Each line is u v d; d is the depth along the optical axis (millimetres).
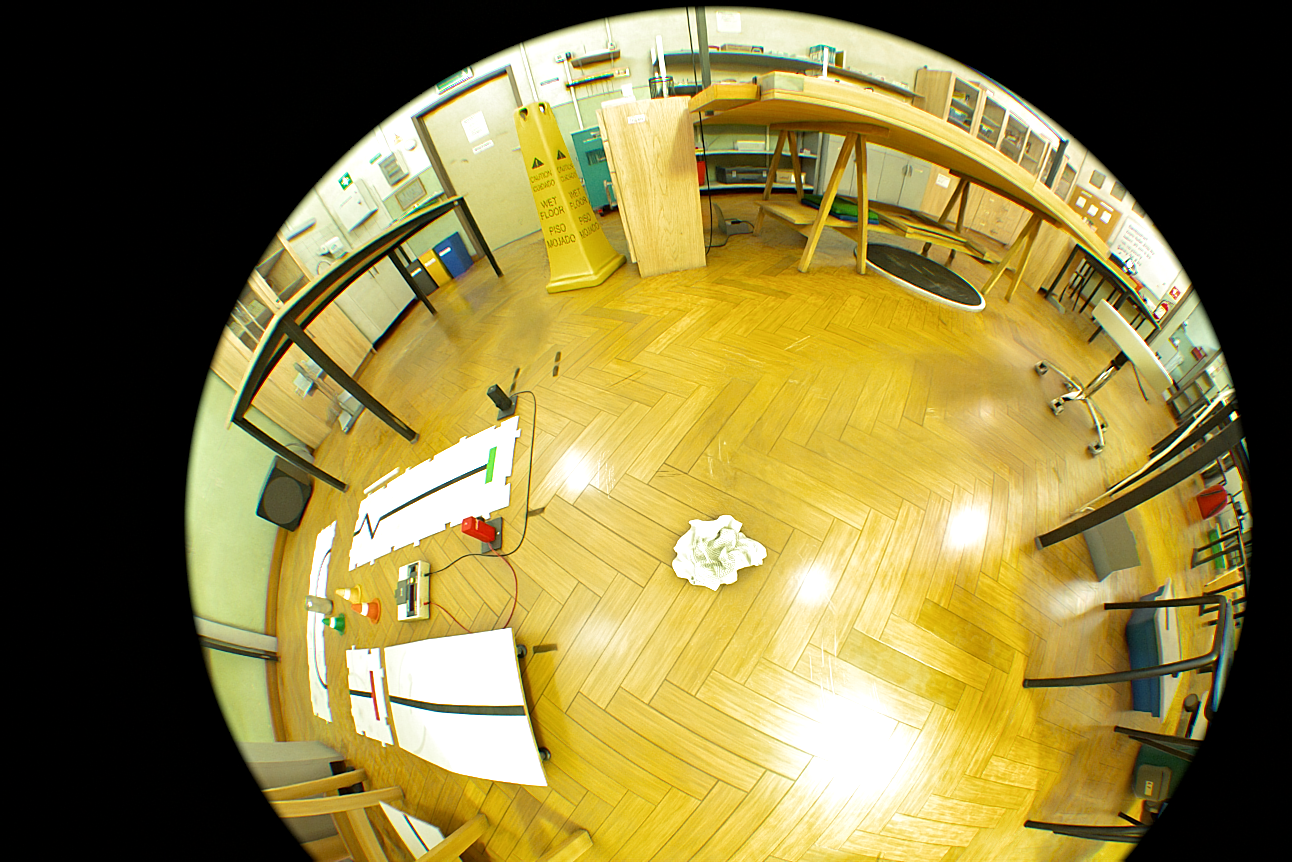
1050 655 405
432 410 789
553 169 473
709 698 457
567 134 897
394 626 506
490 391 640
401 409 840
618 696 462
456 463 668
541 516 593
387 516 629
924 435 622
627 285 951
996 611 465
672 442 638
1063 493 547
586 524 580
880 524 550
